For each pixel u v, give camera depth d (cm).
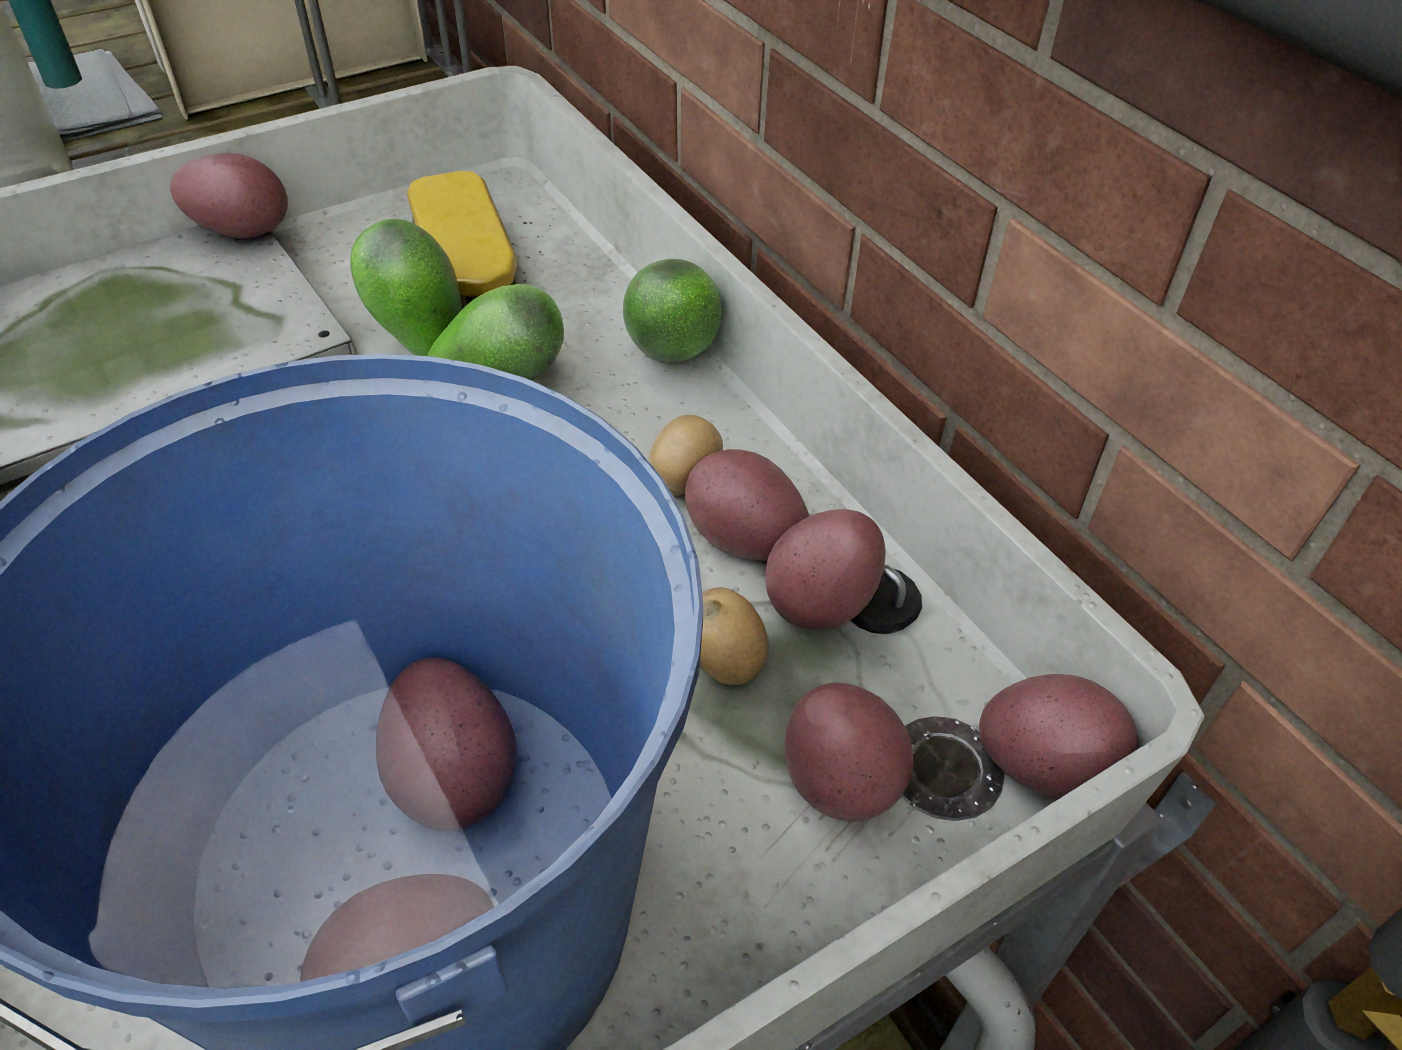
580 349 77.7
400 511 46.3
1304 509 49.6
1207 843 64.0
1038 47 53.0
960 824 53.9
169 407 40.2
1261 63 43.4
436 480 45.1
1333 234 43.8
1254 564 53.2
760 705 58.3
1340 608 50.3
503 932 28.2
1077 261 56.0
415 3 98.4
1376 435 45.3
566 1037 45.0
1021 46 53.9
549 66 102.7
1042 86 53.3
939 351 68.2
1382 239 41.9
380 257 70.3
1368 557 47.7
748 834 53.3
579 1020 45.1
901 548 65.1
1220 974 67.6
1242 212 46.7
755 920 50.5
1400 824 52.0
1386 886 53.8
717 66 77.8
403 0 99.5
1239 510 52.8
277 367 41.4
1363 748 51.8
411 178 90.5
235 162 78.2
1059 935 62.5
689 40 79.7
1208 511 54.9
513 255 79.0
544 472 42.6
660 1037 47.1
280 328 75.2
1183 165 48.3
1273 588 52.8
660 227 77.3
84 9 109.1
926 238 65.1
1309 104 42.4
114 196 79.4
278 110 96.3
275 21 95.0
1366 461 46.4
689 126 84.3
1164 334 52.6
